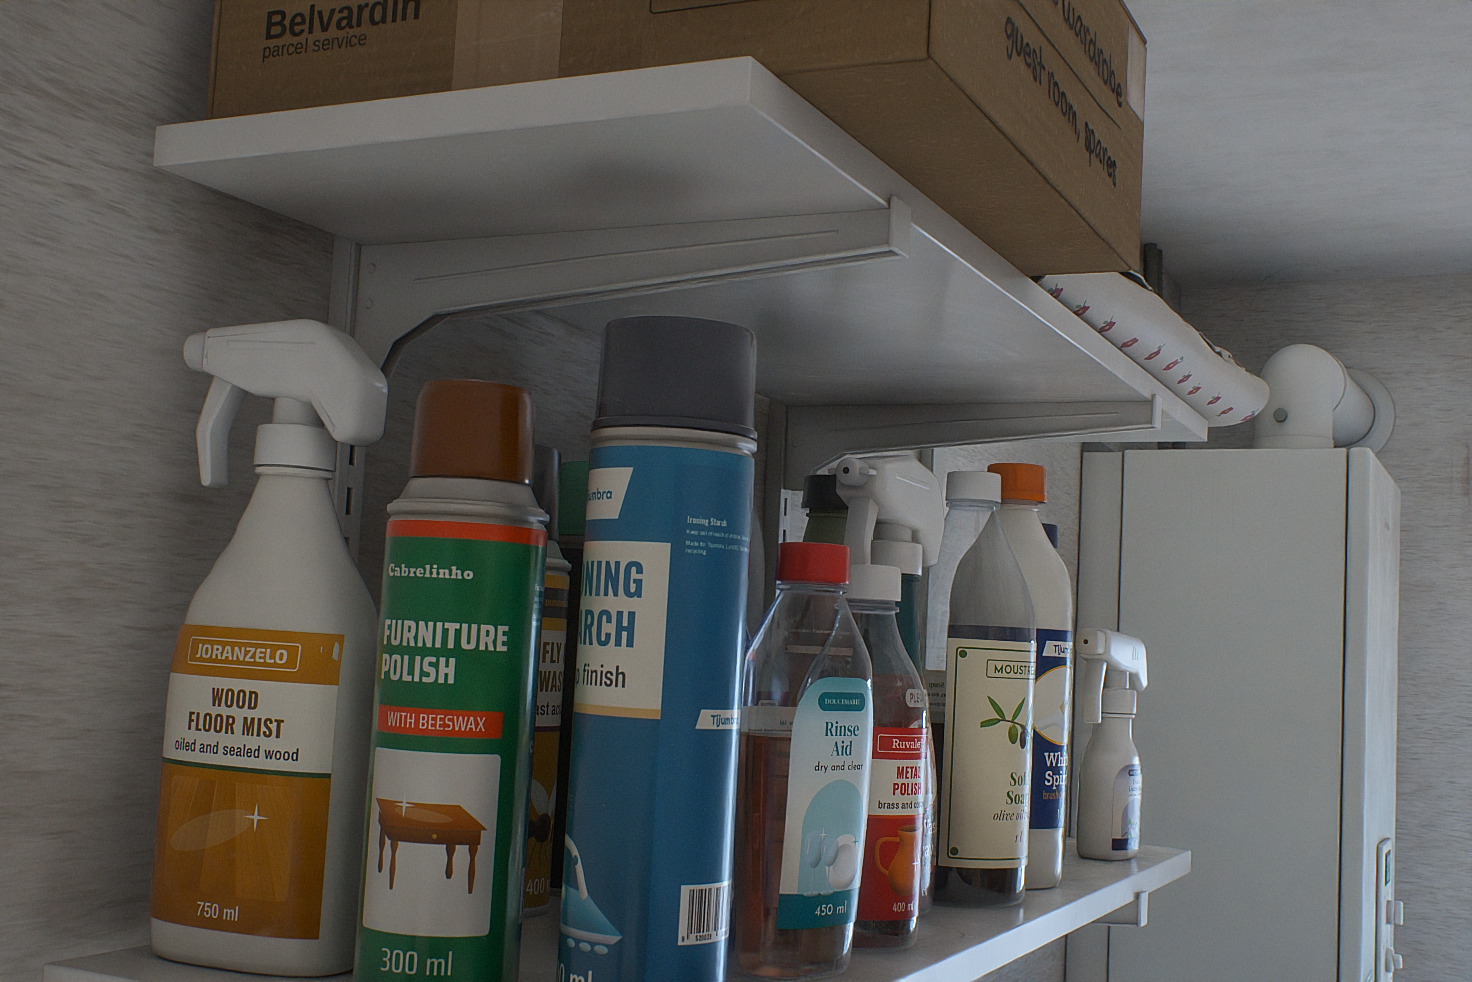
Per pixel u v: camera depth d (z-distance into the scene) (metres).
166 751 0.689
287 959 0.657
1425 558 2.555
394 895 0.621
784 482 1.301
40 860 0.679
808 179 0.675
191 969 0.665
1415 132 1.927
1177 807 2.076
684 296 0.915
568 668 0.915
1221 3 1.585
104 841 0.710
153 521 0.733
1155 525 2.123
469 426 0.641
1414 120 1.886
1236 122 1.923
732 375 0.618
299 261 0.817
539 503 0.853
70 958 0.694
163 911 0.678
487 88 0.636
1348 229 2.354
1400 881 2.525
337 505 0.822
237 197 0.754
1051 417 1.211
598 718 0.604
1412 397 2.587
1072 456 2.144
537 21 0.651
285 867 0.659
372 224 0.791
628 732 0.598
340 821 0.666
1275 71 1.755
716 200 0.714
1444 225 2.308
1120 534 2.148
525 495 0.652
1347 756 1.994
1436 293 2.587
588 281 0.775
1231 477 2.088
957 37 0.596
